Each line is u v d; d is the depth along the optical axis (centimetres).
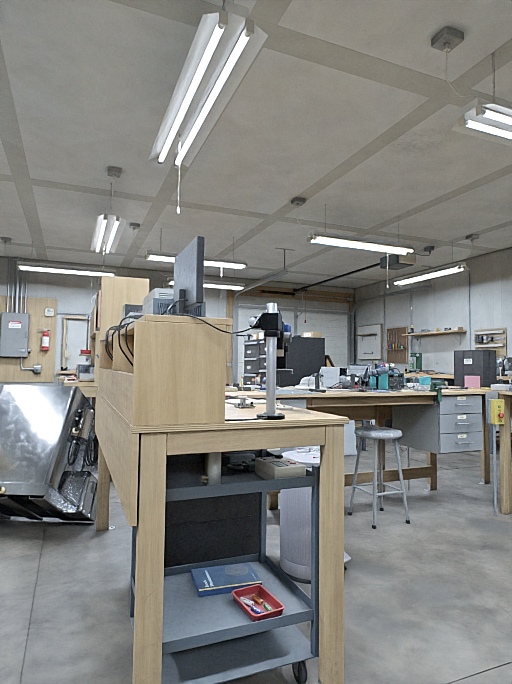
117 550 246.6
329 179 384.8
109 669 150.8
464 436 310.7
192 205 452.0
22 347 673.1
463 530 283.4
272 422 134.3
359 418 354.8
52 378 697.5
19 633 170.1
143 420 120.1
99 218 385.6
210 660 140.2
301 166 360.5
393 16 204.8
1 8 203.1
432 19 206.3
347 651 161.9
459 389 339.4
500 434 320.0
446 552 249.4
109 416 185.0
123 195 427.4
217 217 488.3
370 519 301.6
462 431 310.3
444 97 265.7
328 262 694.6
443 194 415.2
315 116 287.9
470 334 649.2
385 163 353.3
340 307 905.4
